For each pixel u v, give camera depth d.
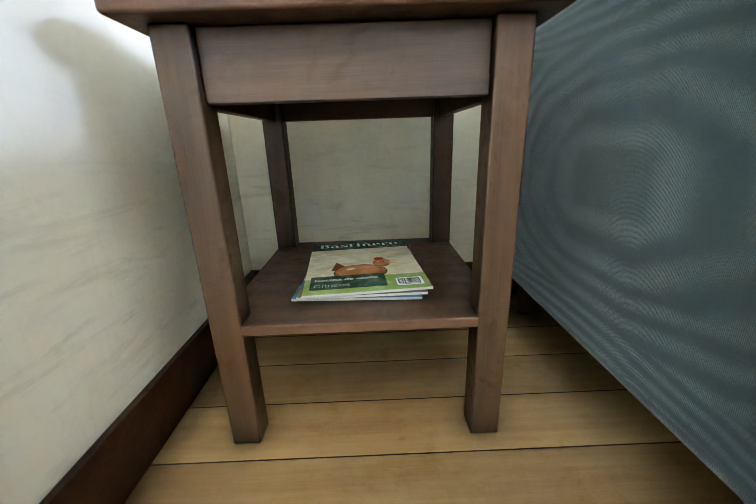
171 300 0.575
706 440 0.307
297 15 0.343
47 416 0.353
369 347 0.751
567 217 0.509
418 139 0.856
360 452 0.499
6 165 0.322
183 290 0.612
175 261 0.591
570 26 0.488
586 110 0.456
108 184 0.447
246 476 0.468
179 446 0.519
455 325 0.465
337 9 0.331
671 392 0.344
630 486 0.438
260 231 0.920
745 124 0.264
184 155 0.388
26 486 0.329
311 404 0.593
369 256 0.672
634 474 0.453
